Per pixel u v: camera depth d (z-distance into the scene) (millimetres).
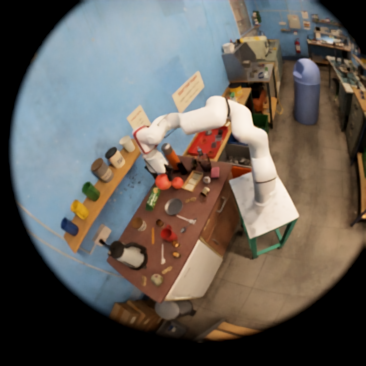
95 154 919
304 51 4025
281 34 4010
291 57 4438
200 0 1536
